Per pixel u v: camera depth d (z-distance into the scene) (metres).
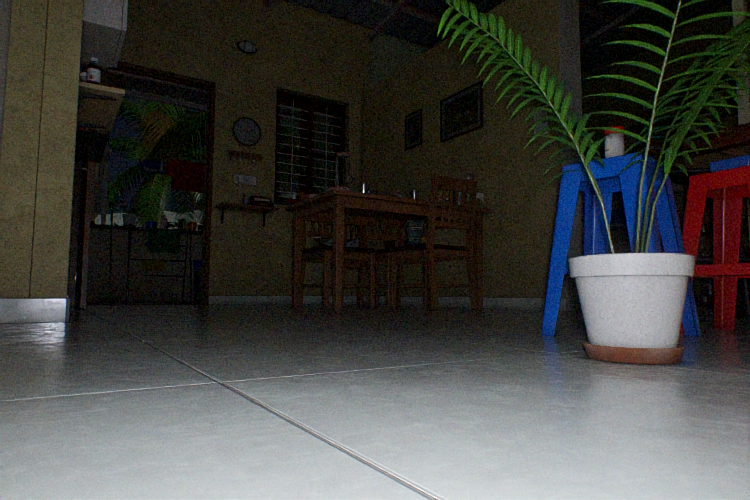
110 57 2.481
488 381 0.621
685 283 0.796
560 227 1.344
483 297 3.955
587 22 6.084
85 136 2.732
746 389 0.577
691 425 0.415
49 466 0.310
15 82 1.811
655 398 0.524
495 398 0.520
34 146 1.828
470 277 3.650
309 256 3.937
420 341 1.146
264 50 5.158
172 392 0.543
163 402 0.493
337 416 0.440
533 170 3.610
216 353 0.898
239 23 5.037
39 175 1.830
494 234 3.900
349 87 5.666
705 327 1.707
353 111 5.672
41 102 1.850
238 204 4.661
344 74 5.643
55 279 1.833
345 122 5.708
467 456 0.333
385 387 0.578
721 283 1.605
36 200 1.820
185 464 0.315
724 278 1.600
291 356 0.860
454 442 0.364
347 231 5.525
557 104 0.862
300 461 0.321
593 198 1.510
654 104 0.785
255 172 5.019
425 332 1.420
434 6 5.616
